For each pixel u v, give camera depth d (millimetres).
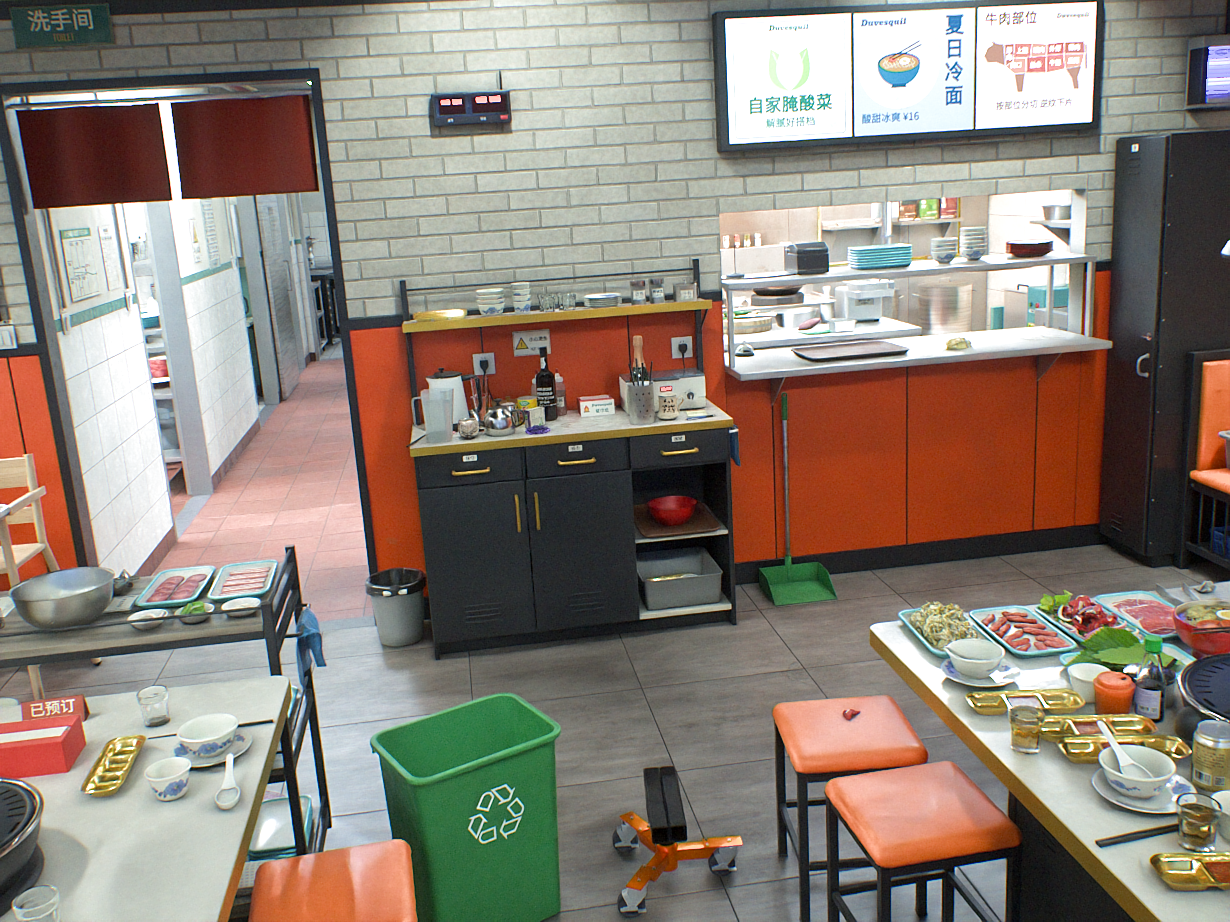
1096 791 1831
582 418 4490
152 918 1659
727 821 3165
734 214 8911
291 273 11980
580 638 4502
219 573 2786
